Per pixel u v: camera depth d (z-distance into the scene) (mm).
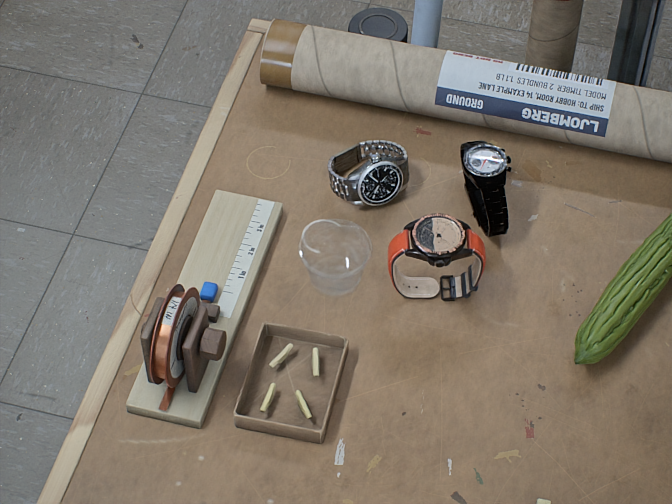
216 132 1321
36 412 2031
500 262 1230
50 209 2256
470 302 1204
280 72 1317
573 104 1268
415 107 1306
